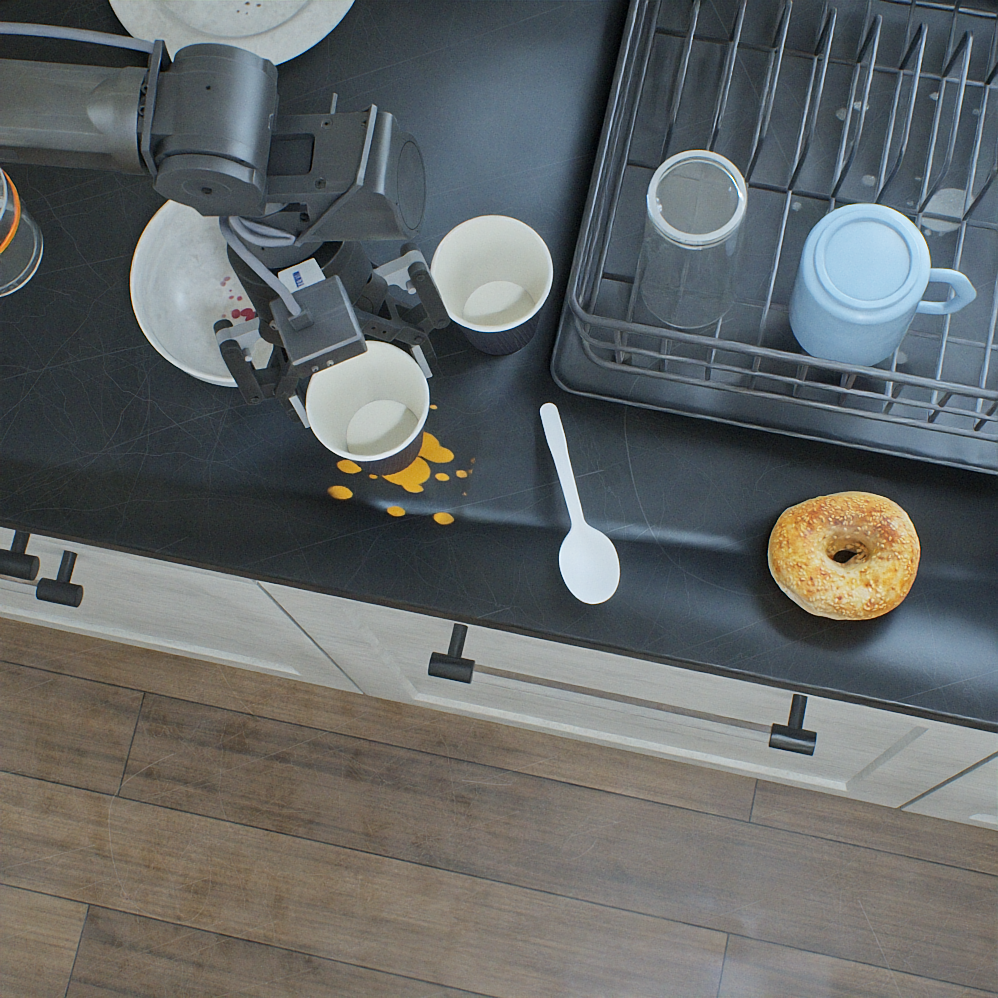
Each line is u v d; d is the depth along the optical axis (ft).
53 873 6.986
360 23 4.410
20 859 7.007
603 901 6.832
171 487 4.162
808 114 4.267
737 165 4.248
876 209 3.801
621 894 6.834
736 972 6.742
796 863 6.821
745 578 4.029
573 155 4.294
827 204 4.211
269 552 4.111
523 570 4.065
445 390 4.176
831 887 6.792
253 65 3.129
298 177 3.230
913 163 4.222
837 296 3.750
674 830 6.878
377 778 6.994
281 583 4.155
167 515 4.147
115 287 4.287
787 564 3.930
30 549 5.044
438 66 4.370
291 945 6.866
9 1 4.484
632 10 3.907
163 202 4.331
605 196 3.988
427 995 6.791
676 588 4.034
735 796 6.893
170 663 7.152
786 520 3.965
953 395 4.085
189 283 4.226
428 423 4.160
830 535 3.943
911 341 4.121
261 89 3.124
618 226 4.230
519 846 6.900
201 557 4.118
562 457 4.089
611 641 4.015
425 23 4.399
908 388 4.095
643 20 4.081
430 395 4.175
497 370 4.180
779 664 3.979
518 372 4.175
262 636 5.756
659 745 6.406
